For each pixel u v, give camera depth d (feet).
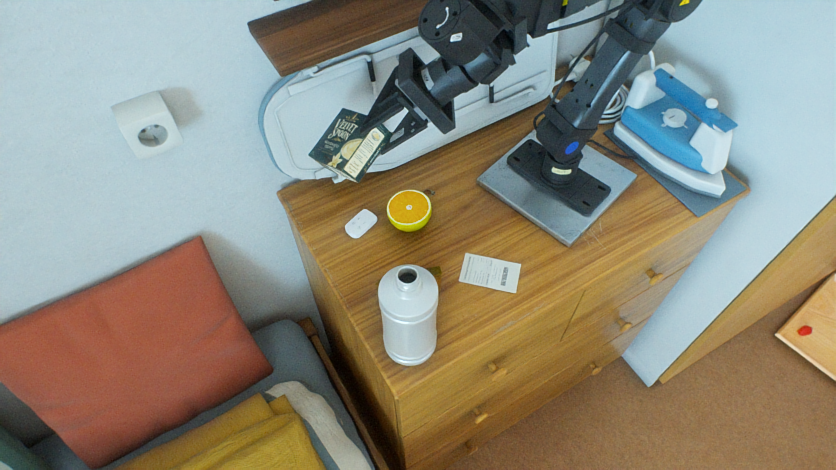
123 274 3.273
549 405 5.522
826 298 6.110
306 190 3.487
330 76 2.928
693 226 3.362
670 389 5.602
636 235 3.273
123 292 3.231
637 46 2.680
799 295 6.175
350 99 3.090
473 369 3.197
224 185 3.288
